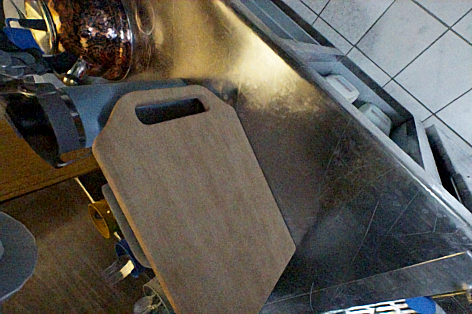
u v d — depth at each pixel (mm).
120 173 210
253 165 364
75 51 420
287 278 439
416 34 828
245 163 350
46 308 525
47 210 643
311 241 371
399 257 294
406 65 876
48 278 559
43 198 656
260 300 299
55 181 574
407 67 875
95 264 623
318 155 310
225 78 356
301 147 320
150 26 413
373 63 935
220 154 314
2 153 538
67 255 605
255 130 357
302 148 320
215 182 294
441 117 869
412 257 284
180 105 368
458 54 783
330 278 375
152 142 242
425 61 839
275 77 306
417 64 855
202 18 341
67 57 416
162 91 269
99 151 202
